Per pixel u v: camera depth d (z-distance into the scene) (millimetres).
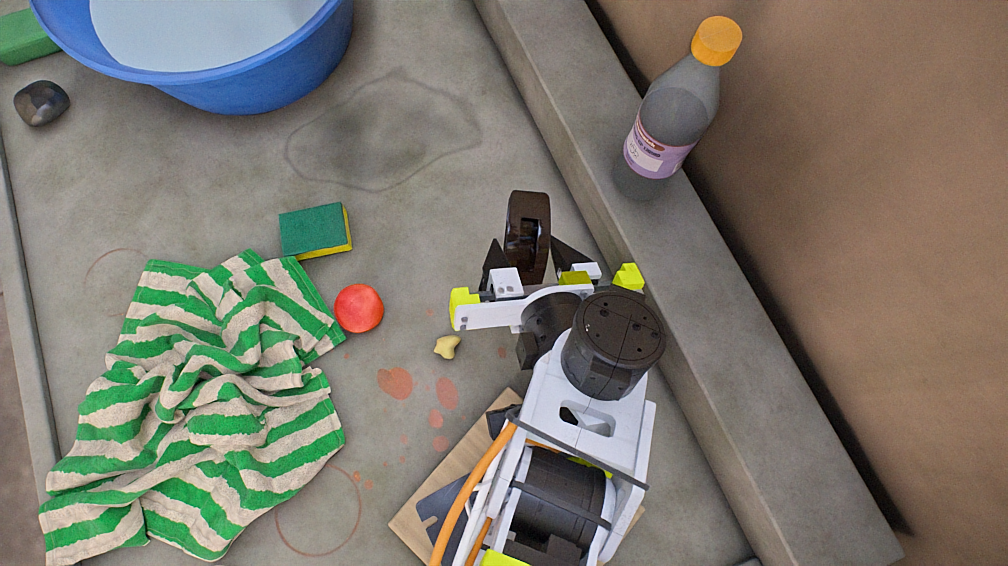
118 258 645
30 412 582
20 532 1302
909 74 319
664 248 546
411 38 729
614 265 609
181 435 553
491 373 602
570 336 323
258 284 607
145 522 559
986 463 374
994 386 346
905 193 353
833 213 420
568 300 402
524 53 619
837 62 363
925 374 395
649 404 325
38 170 680
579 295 416
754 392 505
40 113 666
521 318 421
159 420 583
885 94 339
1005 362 332
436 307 624
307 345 598
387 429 586
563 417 353
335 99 704
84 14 624
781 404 501
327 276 636
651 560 547
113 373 551
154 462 548
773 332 520
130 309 621
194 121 697
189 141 689
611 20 633
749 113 467
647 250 545
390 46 726
